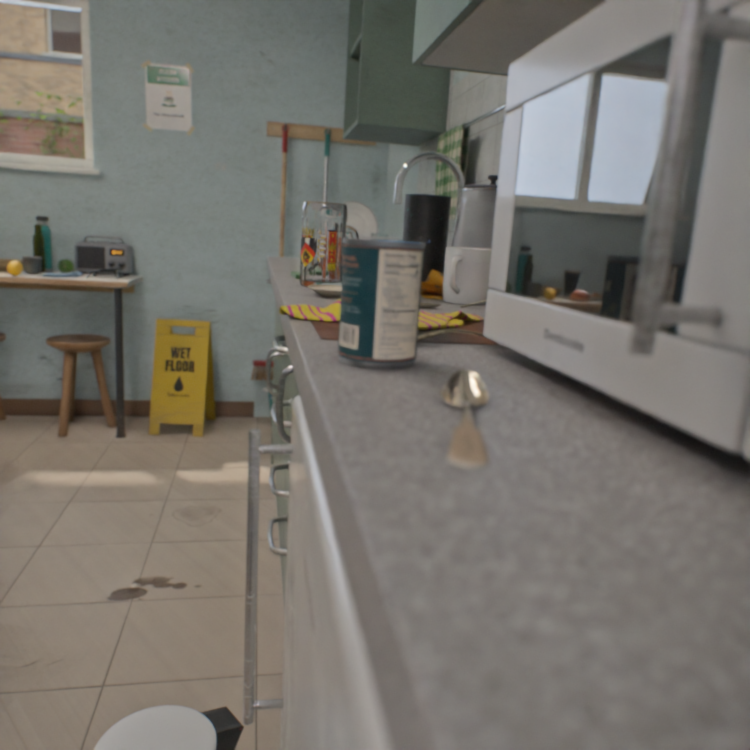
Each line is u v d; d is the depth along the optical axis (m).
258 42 3.091
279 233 3.299
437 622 0.175
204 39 3.045
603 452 0.333
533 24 1.109
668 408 0.344
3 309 3.131
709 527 0.249
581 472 0.301
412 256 0.498
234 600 1.750
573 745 0.135
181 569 1.890
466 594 0.190
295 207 3.287
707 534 0.242
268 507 2.352
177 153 3.128
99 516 2.195
